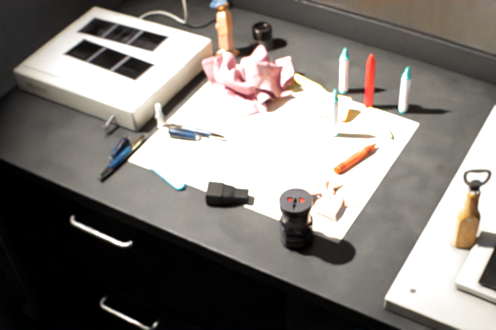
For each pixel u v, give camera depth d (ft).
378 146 4.208
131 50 4.540
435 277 3.496
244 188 3.903
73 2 5.699
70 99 4.363
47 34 5.578
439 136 4.277
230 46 4.704
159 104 4.213
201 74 4.649
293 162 4.116
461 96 4.526
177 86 4.479
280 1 4.948
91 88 4.300
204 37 4.923
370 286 3.567
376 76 4.644
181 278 4.221
